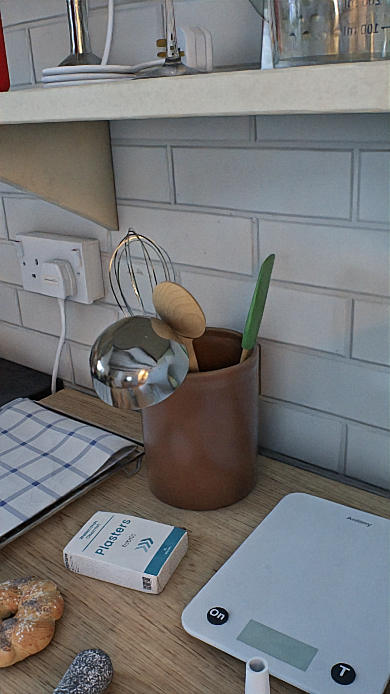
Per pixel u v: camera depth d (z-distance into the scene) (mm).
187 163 722
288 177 647
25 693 471
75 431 776
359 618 501
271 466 749
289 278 687
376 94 302
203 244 747
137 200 790
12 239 983
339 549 580
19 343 1068
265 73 335
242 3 615
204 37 530
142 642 513
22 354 1073
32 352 1052
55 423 805
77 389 1005
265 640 486
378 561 562
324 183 625
